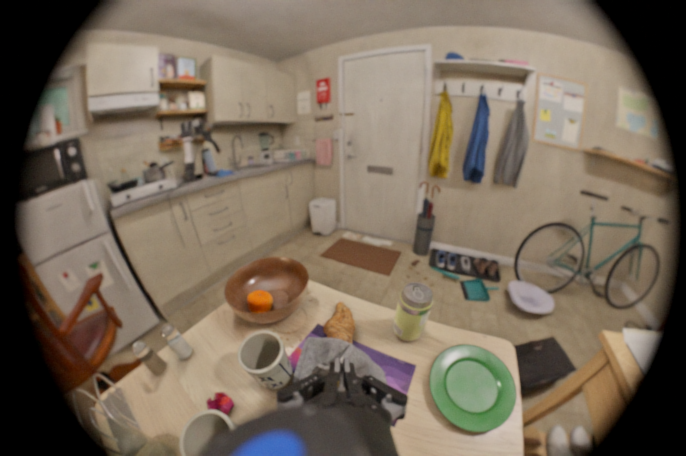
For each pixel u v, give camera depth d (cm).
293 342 35.8
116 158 91.7
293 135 238.7
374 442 7.4
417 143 175.9
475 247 184.0
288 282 51.0
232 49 148.8
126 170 101.1
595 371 19.0
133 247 84.0
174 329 26.8
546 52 86.3
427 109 157.8
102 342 41.7
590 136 92.0
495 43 105.3
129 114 88.9
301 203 235.6
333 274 171.4
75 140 47.0
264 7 94.8
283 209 209.3
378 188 213.6
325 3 99.4
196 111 128.4
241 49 153.5
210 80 125.6
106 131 79.6
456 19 103.5
